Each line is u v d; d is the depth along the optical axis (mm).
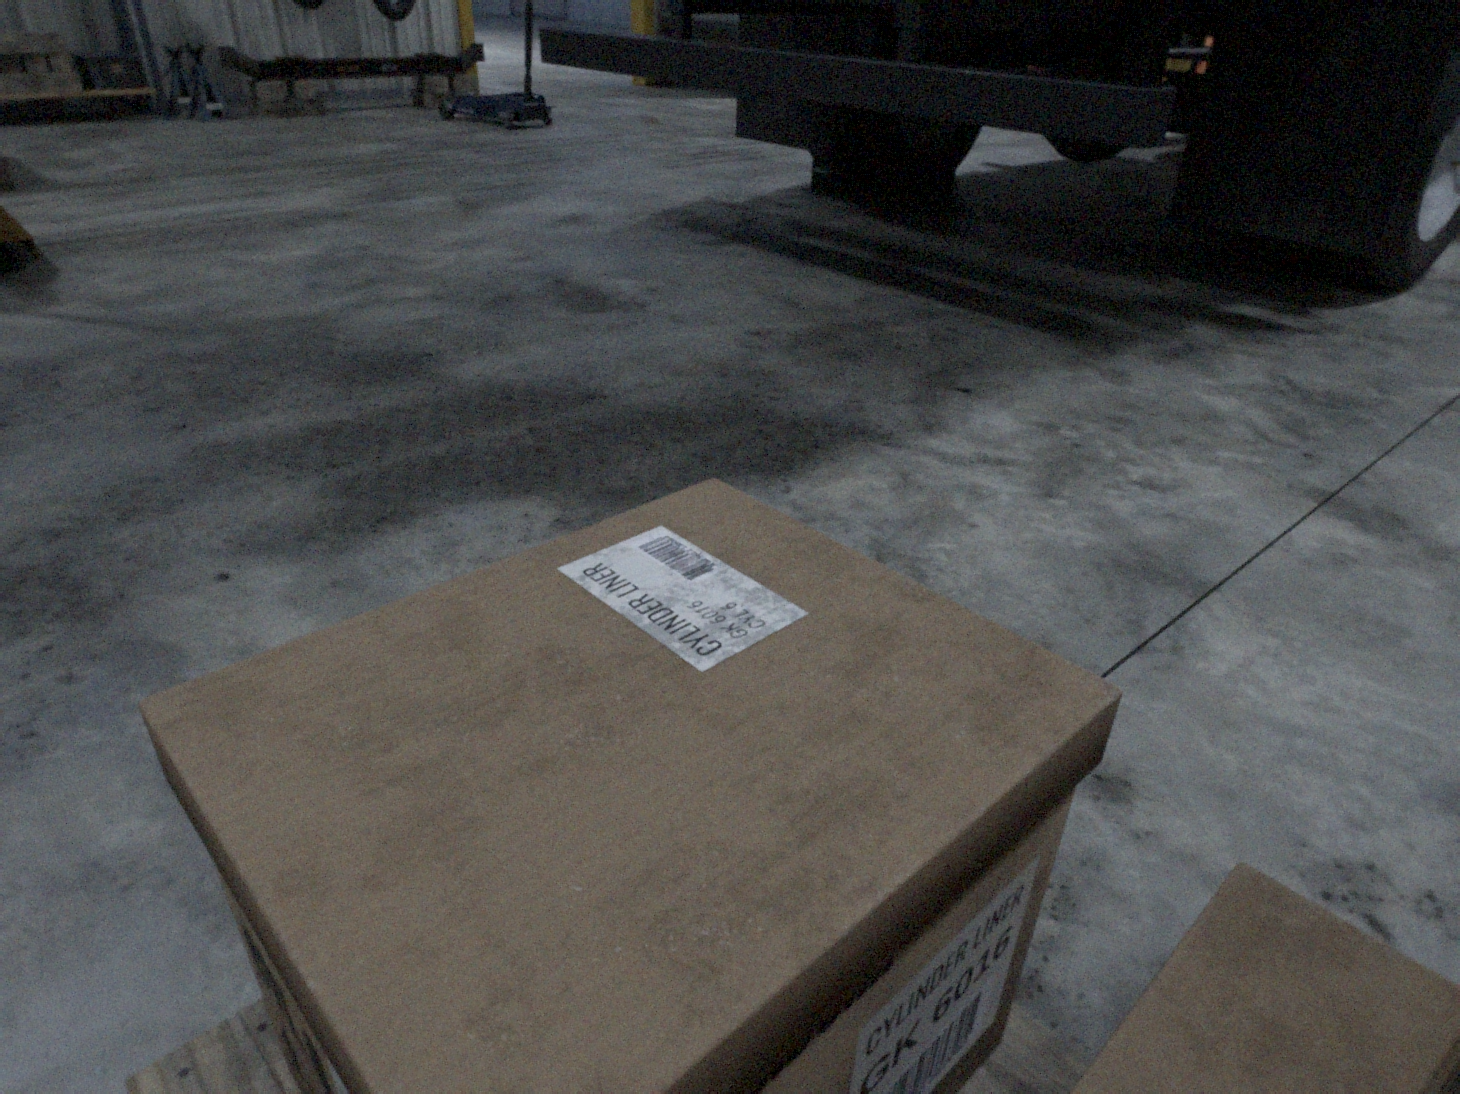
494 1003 326
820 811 406
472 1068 306
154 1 5277
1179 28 2668
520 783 415
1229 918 407
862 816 404
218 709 450
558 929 352
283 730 439
